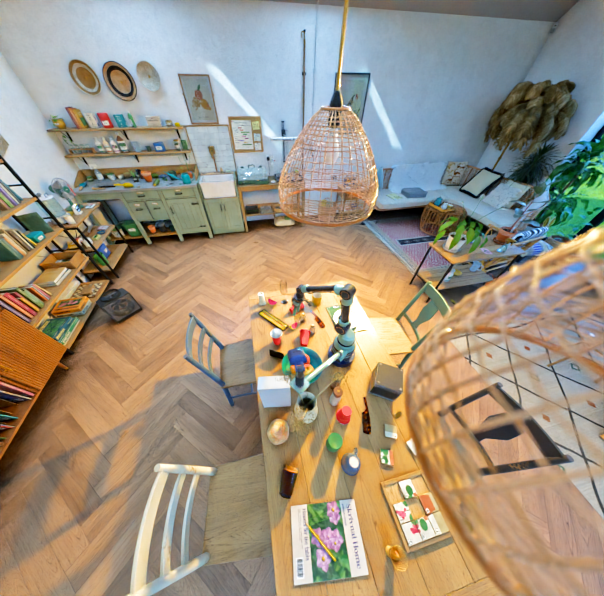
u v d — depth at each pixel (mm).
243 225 3870
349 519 856
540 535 1344
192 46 2585
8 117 2296
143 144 3133
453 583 753
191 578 1216
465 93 3560
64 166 2913
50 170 2691
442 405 194
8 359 1569
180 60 2643
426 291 1658
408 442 1034
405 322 2527
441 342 222
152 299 2754
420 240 3829
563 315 131
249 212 3815
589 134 3092
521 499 1460
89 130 2782
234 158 3506
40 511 1399
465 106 3699
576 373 2095
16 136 2346
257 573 1231
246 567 1246
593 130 3060
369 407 1157
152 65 2594
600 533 1353
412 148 4012
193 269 3197
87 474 1532
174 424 1759
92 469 1551
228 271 3171
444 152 4200
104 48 2457
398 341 1803
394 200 3953
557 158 3379
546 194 3249
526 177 3555
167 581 745
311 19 2637
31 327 1758
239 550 994
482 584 752
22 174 2343
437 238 2249
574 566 113
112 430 1725
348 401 1178
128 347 2259
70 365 2111
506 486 137
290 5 2526
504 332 158
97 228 3063
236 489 1142
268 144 3470
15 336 1636
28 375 1678
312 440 1049
